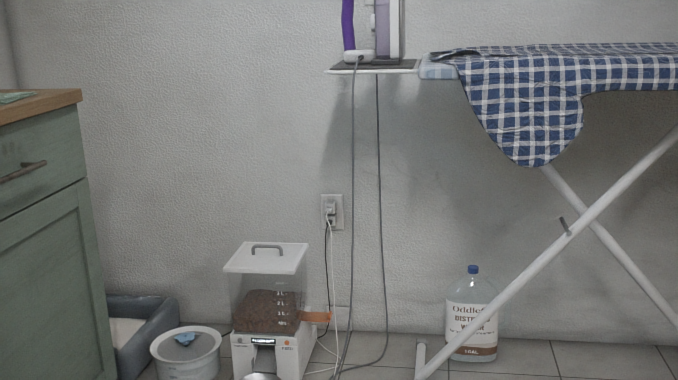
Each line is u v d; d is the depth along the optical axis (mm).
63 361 1451
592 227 1608
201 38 1872
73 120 1465
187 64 1901
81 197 1502
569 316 1935
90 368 1564
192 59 1894
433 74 1354
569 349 1910
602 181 1806
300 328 1784
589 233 1853
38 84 1996
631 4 1665
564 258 1886
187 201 2029
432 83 1803
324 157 1915
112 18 1898
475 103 1342
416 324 2023
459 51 1474
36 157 1333
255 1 1817
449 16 1745
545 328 1958
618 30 1688
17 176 1207
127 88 1953
